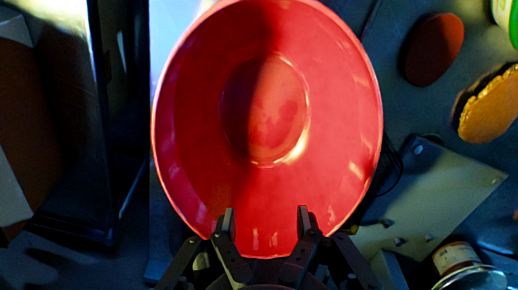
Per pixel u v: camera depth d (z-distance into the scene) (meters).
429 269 0.678
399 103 0.421
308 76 0.386
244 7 0.264
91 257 0.660
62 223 0.622
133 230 0.749
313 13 0.256
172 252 0.579
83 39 0.395
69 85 0.435
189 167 0.406
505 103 0.406
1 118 0.363
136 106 0.768
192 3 0.345
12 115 0.380
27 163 0.421
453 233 0.598
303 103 0.417
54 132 0.477
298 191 0.466
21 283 0.573
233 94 0.410
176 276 0.166
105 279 0.640
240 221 0.464
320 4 0.233
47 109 0.451
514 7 0.291
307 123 0.435
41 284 0.585
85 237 0.627
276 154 0.474
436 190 0.511
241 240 0.452
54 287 0.590
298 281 0.149
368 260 0.641
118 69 0.628
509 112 0.414
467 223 0.579
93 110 0.460
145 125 0.803
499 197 0.535
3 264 0.583
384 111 0.429
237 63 0.380
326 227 0.415
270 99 0.413
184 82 0.329
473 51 0.378
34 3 0.370
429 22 0.345
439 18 0.342
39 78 0.423
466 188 0.508
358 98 0.324
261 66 0.385
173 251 0.582
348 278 0.158
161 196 0.540
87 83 0.433
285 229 0.459
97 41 0.395
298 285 0.152
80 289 0.607
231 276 0.151
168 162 0.357
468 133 0.432
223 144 0.455
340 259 0.177
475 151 0.473
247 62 0.382
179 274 0.167
